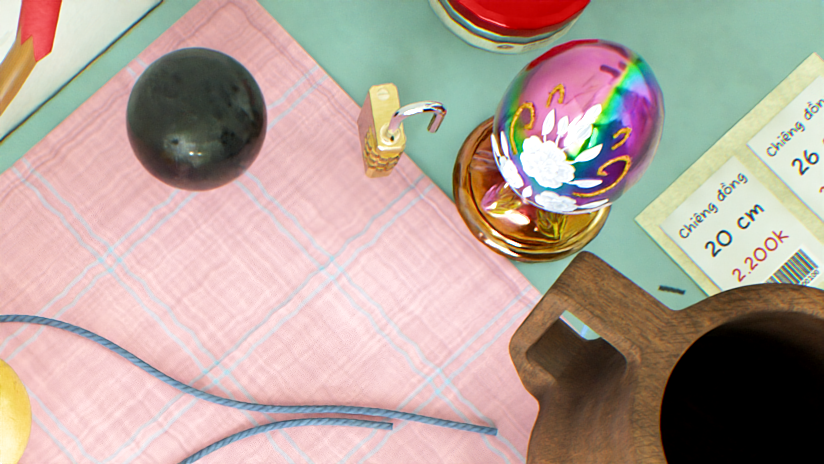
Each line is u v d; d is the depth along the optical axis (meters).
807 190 0.818
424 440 0.795
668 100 0.823
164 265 0.803
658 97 0.702
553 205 0.732
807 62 0.827
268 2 0.823
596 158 0.698
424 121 0.818
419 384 0.799
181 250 0.804
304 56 0.819
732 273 0.811
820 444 0.724
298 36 0.821
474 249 0.808
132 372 0.795
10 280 0.800
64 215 0.805
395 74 0.821
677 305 0.810
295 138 0.813
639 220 0.814
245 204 0.808
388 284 0.804
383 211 0.810
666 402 0.791
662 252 0.813
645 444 0.623
